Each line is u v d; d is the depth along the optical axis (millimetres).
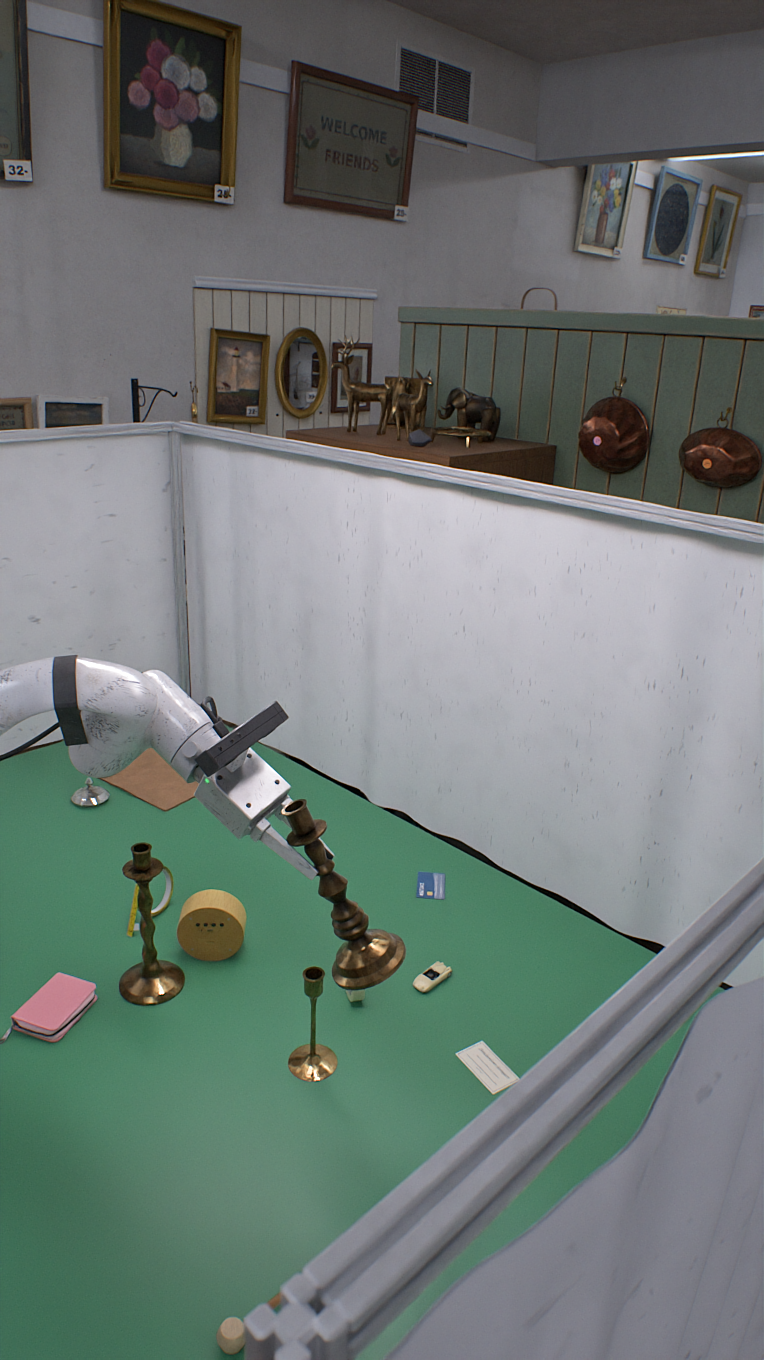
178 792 1986
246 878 1698
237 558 2152
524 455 2016
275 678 2153
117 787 2004
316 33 3781
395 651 1833
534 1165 283
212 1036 1316
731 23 4020
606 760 1535
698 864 1453
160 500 2222
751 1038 365
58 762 2103
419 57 4226
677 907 1514
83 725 984
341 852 1796
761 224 6988
